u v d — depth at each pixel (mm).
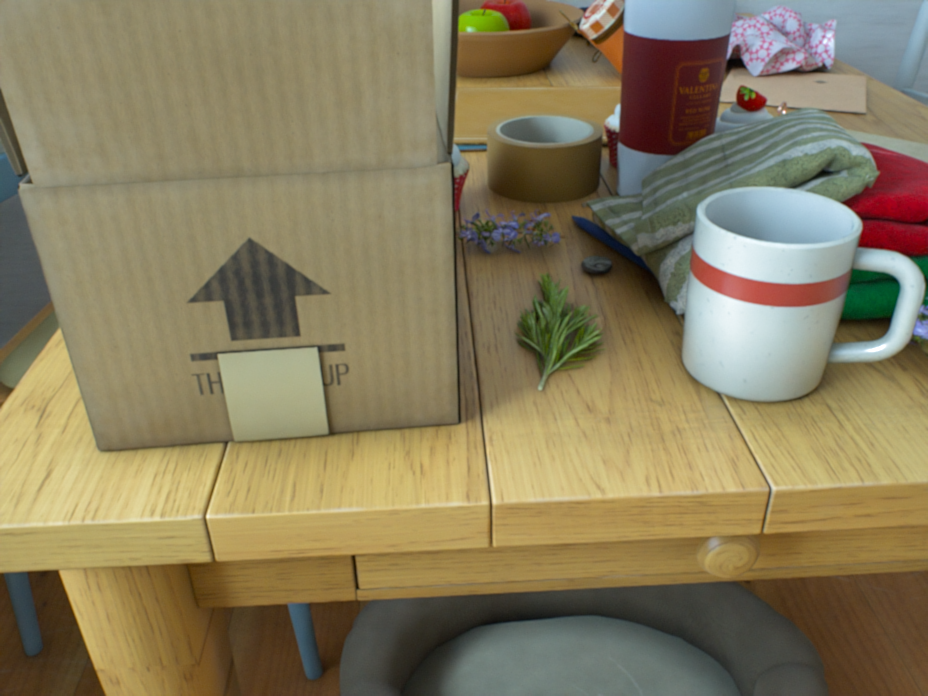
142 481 414
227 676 570
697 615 1129
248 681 1185
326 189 374
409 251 394
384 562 491
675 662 1143
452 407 442
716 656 1140
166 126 351
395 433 444
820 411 454
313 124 357
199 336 405
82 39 328
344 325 410
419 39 341
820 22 1475
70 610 1301
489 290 581
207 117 351
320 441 439
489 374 491
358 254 392
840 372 486
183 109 348
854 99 959
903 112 923
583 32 1053
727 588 1121
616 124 762
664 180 618
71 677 1196
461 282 592
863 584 1317
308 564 492
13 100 339
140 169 361
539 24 1194
